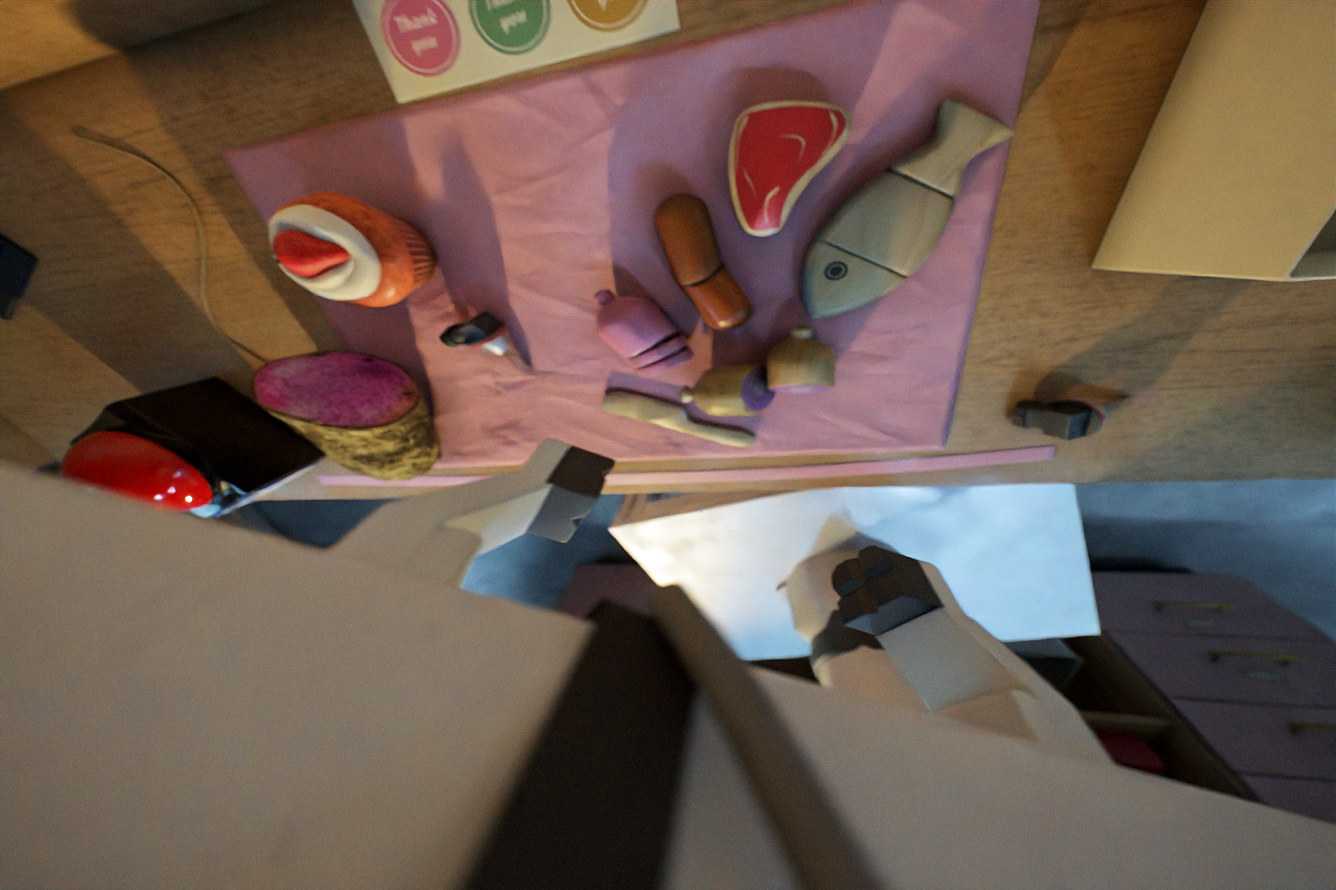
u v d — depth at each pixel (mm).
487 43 215
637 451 358
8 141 280
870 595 94
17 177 294
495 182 253
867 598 93
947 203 217
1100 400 279
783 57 204
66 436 456
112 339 367
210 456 341
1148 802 53
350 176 263
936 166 209
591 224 259
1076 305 248
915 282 253
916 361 281
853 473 340
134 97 254
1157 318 247
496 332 289
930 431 309
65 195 296
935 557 505
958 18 189
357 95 238
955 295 254
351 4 215
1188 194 183
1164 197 194
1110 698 1155
